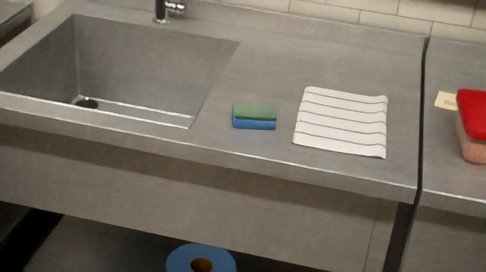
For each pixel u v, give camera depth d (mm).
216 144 1521
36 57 1889
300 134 1572
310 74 1859
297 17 2045
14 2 2185
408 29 2012
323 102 1718
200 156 1522
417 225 1509
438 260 1540
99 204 1686
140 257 2251
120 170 1624
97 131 1549
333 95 1752
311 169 1477
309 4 2040
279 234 1613
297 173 1489
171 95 2124
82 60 2136
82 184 1668
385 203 1513
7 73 1754
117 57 2107
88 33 2092
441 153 1571
